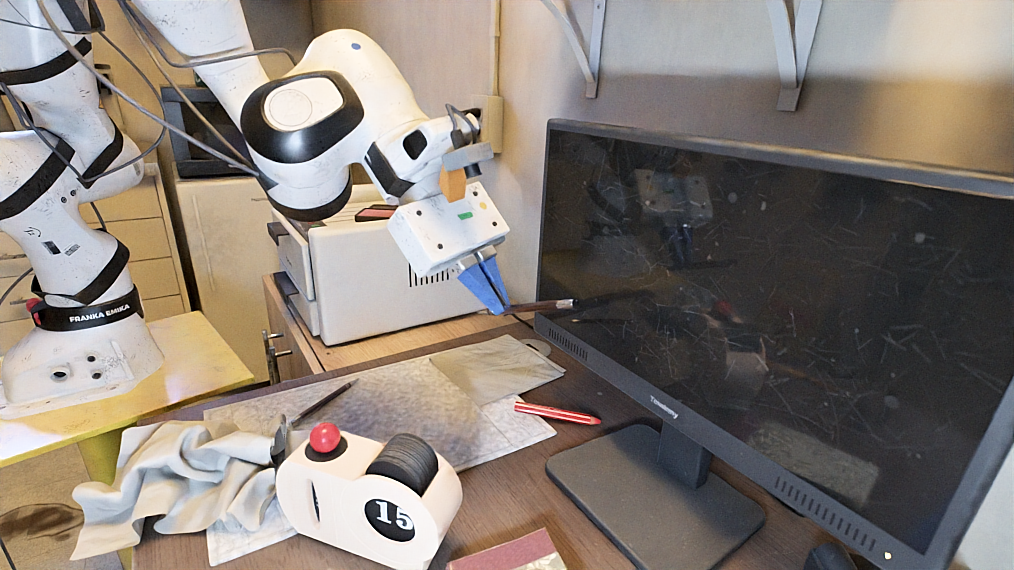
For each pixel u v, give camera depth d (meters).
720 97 0.684
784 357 0.427
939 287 0.329
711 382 0.495
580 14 0.873
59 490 1.519
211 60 0.530
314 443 0.497
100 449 0.818
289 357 1.141
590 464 0.639
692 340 0.505
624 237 0.558
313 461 0.499
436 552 0.528
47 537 1.366
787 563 0.530
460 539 0.544
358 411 0.739
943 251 0.324
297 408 0.740
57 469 1.597
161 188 1.682
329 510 0.506
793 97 0.601
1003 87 0.454
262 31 2.167
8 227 0.662
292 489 0.513
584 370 0.875
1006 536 0.511
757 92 0.641
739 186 0.433
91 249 0.733
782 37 0.561
